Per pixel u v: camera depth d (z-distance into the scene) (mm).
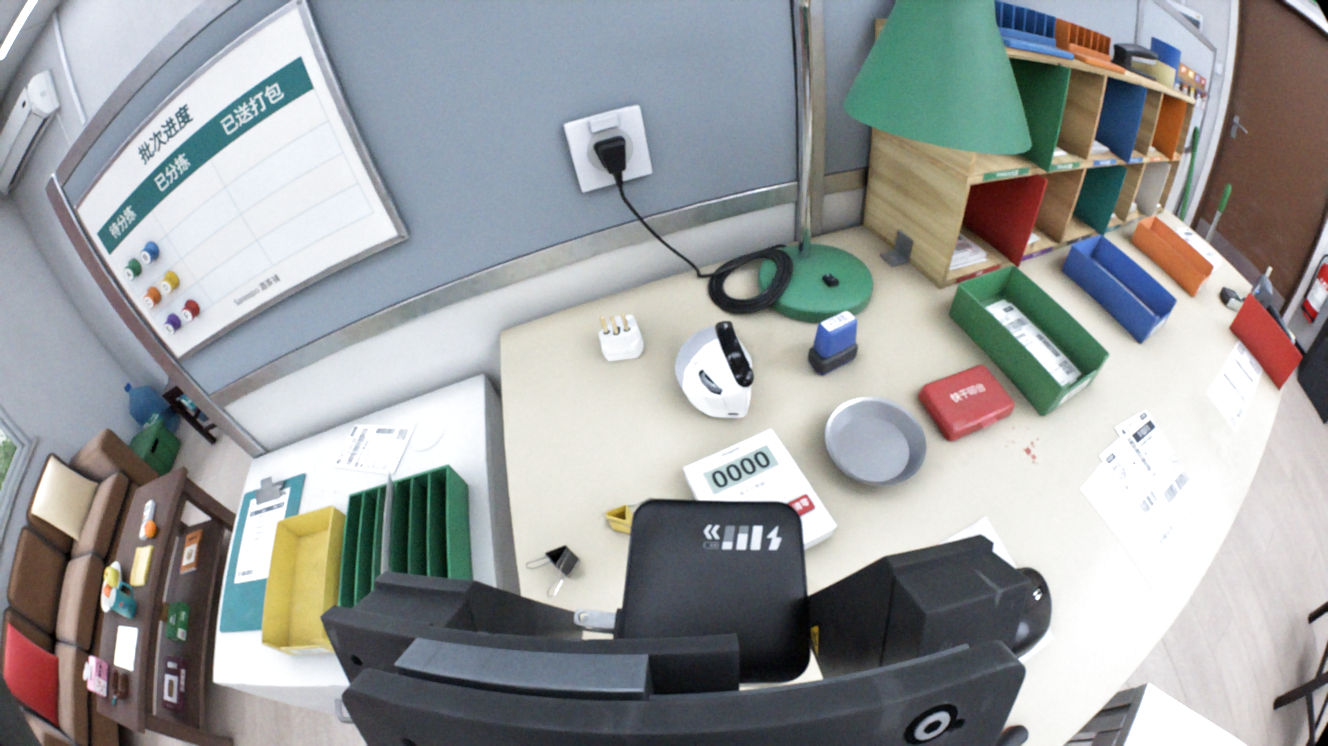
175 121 235
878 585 82
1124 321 389
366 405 601
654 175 494
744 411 409
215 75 232
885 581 78
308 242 400
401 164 396
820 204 575
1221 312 353
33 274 746
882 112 222
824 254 531
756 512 164
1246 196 925
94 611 645
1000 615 60
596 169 462
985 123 189
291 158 332
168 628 794
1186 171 779
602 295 597
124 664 474
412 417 579
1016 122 189
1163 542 221
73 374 1133
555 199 482
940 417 366
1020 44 270
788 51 418
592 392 474
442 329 557
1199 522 211
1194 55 411
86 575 684
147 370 1725
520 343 550
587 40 367
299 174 347
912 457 351
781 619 135
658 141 466
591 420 449
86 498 925
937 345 437
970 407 362
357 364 548
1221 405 269
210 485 1496
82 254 239
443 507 451
